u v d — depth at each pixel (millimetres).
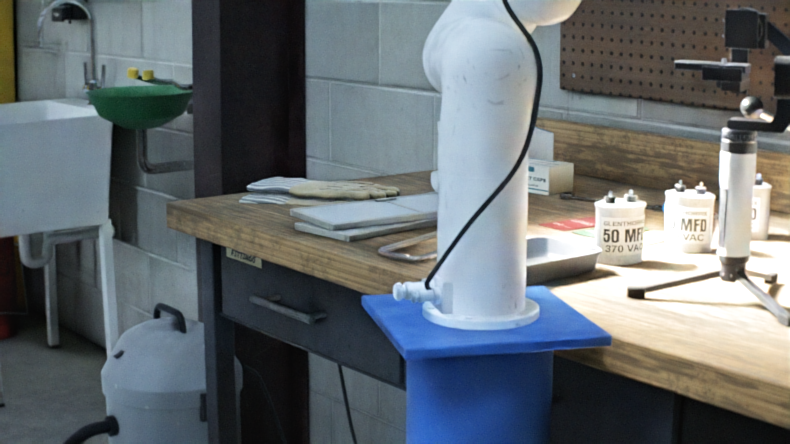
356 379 3311
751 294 1626
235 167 3328
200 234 2173
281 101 3382
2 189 3793
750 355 1367
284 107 3391
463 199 1356
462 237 1364
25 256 4138
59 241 4206
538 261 1796
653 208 2183
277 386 3511
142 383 3020
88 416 3836
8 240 4604
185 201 2267
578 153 2547
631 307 1569
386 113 3086
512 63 1319
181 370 3032
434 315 1385
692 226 1855
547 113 2661
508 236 1364
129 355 3062
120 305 4374
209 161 3271
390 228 1992
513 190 1358
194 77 3285
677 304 1581
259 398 3481
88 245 4530
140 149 3634
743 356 1364
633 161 2434
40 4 4659
